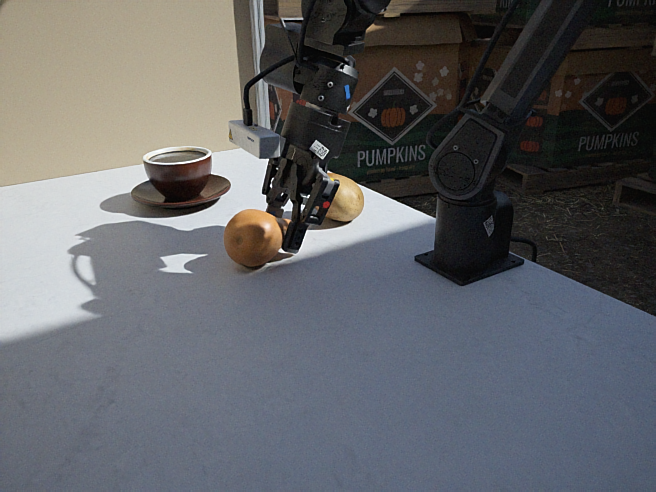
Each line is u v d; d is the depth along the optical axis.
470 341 0.506
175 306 0.574
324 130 0.632
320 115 0.627
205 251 0.697
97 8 0.941
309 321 0.542
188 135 1.099
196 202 0.806
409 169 3.366
